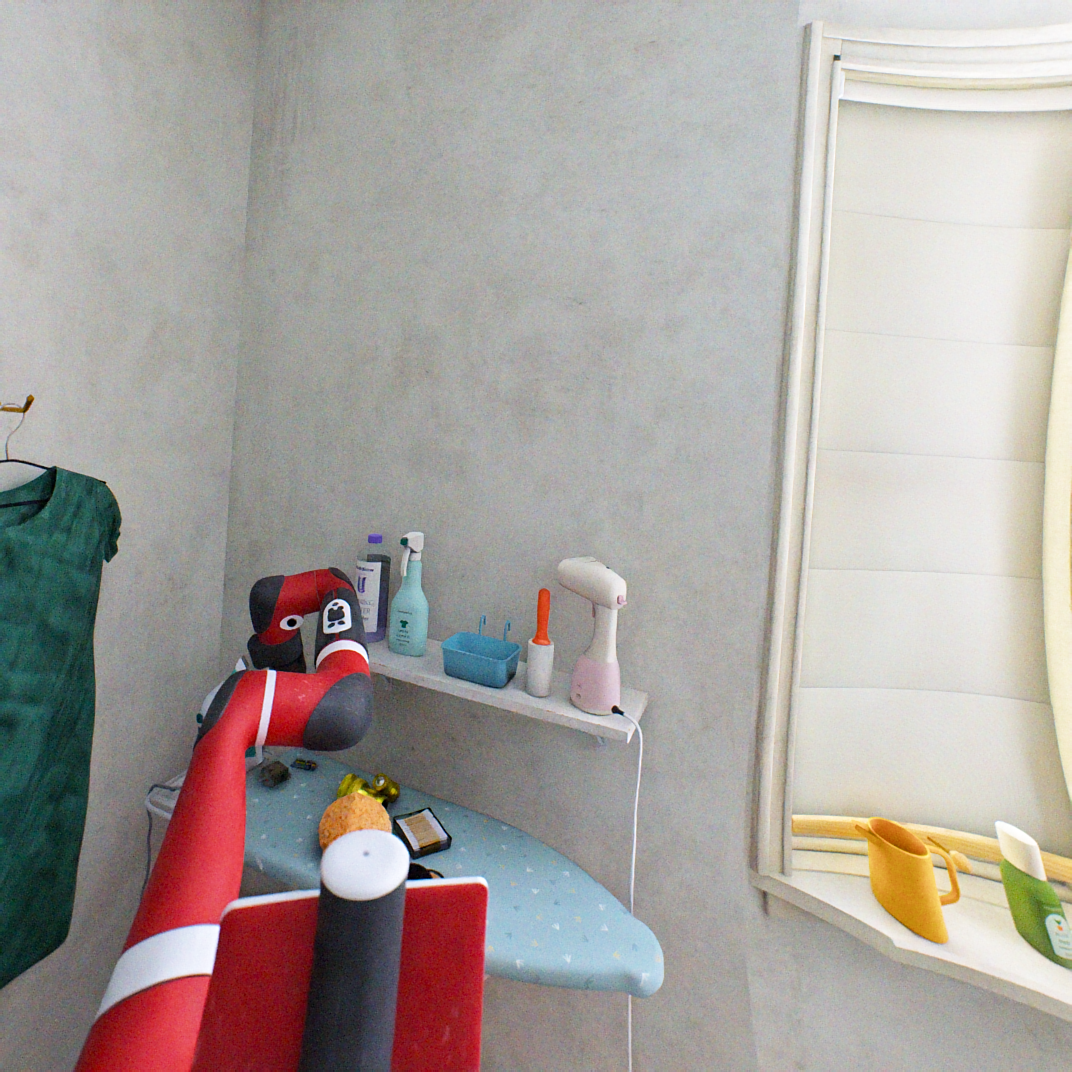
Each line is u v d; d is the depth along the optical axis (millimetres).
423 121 1633
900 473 1355
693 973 1331
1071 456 1377
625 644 1396
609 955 1150
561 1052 1441
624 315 1411
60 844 1420
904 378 1355
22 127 1327
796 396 1268
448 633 1573
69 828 1423
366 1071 597
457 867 1314
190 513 1759
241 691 952
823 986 1311
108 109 1481
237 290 1859
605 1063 1404
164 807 1741
